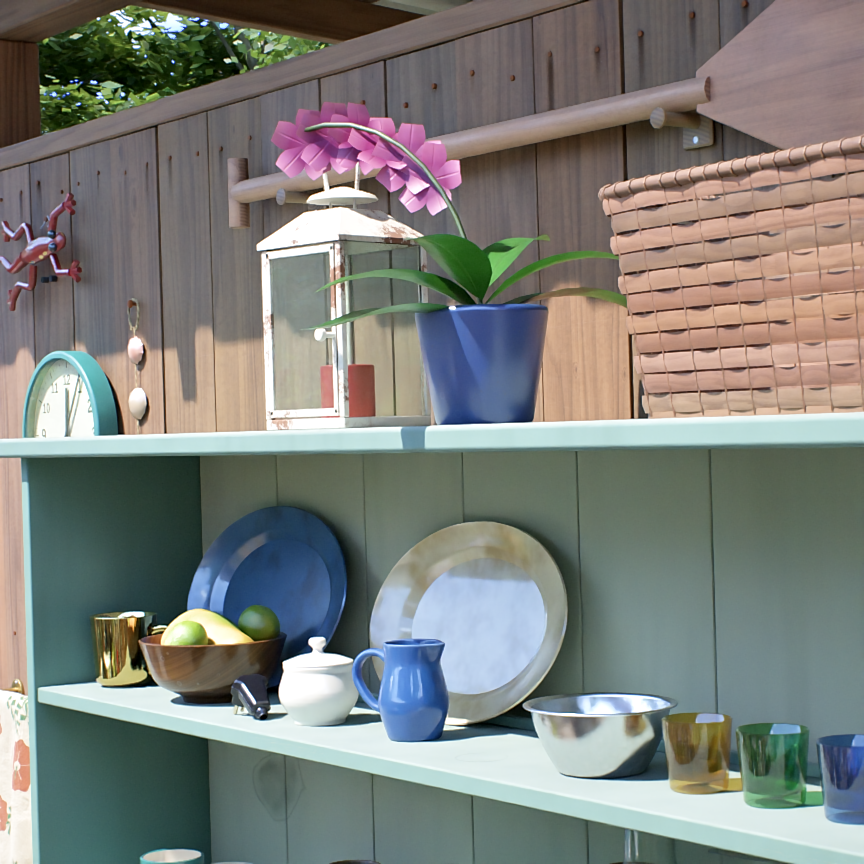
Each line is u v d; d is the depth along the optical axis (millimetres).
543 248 2085
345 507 2369
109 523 2562
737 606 1848
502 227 2142
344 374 2028
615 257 1836
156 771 2599
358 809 2363
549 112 2014
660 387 1605
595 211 2018
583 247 2034
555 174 2067
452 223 2215
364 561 2340
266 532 2490
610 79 1994
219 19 3632
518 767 1808
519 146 2115
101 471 2556
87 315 2935
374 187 2335
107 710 2341
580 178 2035
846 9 1697
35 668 2494
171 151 2720
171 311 2731
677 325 1574
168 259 2734
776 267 1470
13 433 3152
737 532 1845
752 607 1832
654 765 1798
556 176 2065
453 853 2213
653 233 1579
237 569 2536
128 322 2831
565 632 2048
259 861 2548
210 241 2643
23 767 2939
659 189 1566
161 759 2604
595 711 1835
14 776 2950
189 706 2279
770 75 1770
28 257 3003
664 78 1933
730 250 1510
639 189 1584
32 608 2493
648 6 1949
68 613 2523
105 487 2559
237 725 2119
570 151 2047
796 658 1790
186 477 2635
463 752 1900
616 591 1983
